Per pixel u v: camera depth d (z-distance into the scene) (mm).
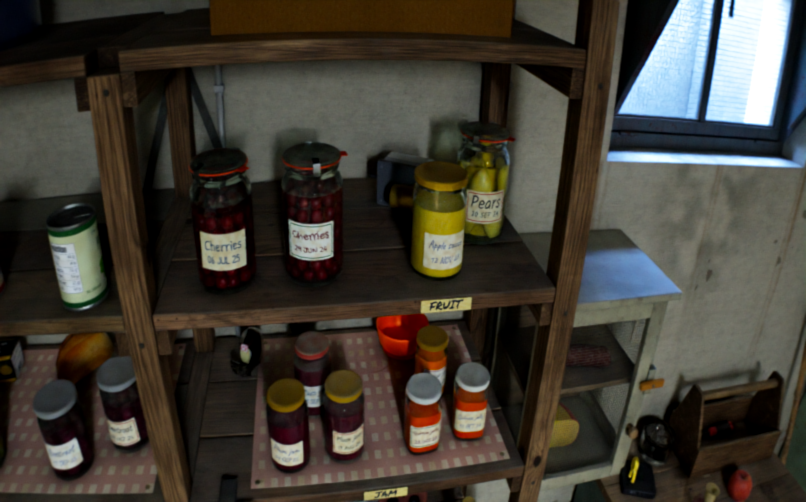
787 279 1559
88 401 1020
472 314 1276
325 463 949
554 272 825
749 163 1364
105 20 876
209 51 604
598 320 1085
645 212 1344
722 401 1614
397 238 930
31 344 1171
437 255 802
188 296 758
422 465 955
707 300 1511
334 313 764
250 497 876
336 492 899
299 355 994
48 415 796
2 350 1037
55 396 831
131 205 651
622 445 1254
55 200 1019
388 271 839
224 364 1154
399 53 647
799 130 1402
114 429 900
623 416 1227
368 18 678
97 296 722
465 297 794
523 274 848
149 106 1032
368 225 966
